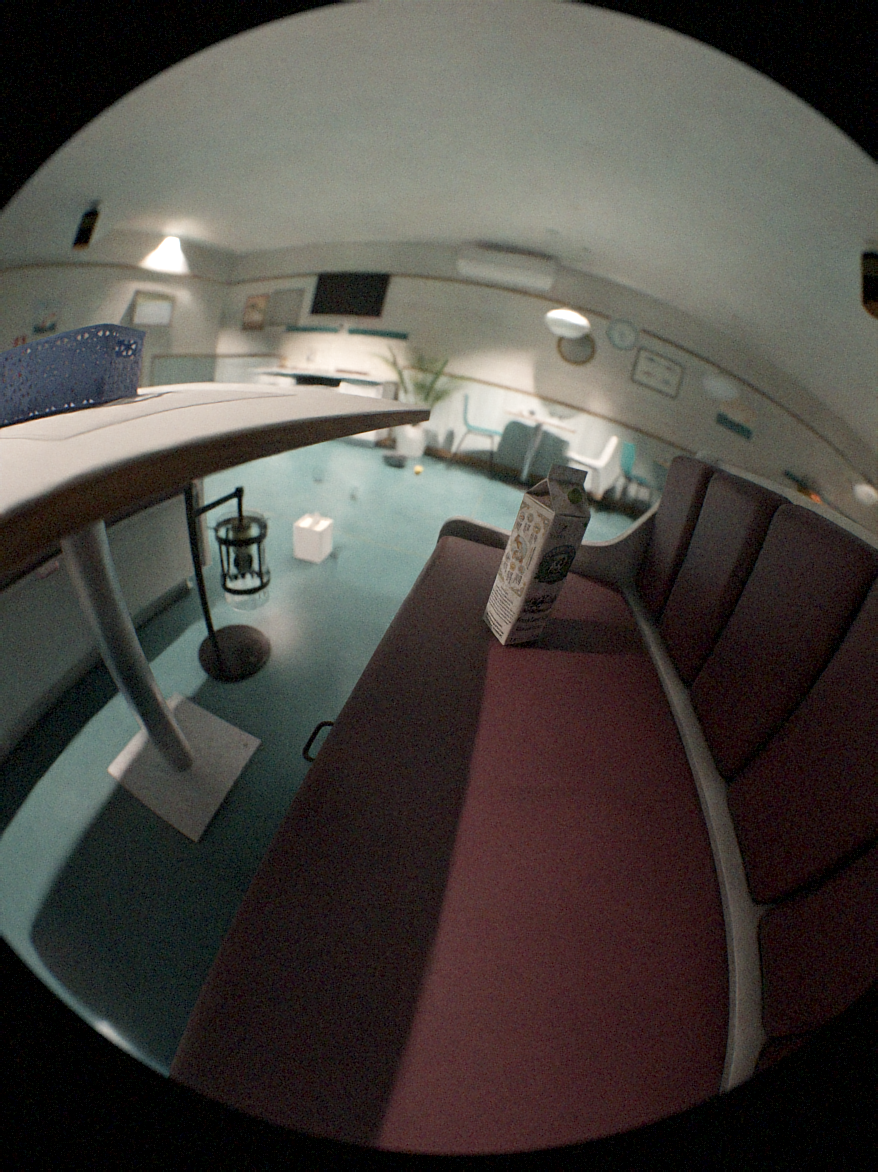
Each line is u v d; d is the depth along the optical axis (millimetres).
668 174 826
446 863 224
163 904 271
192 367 3343
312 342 3511
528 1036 85
